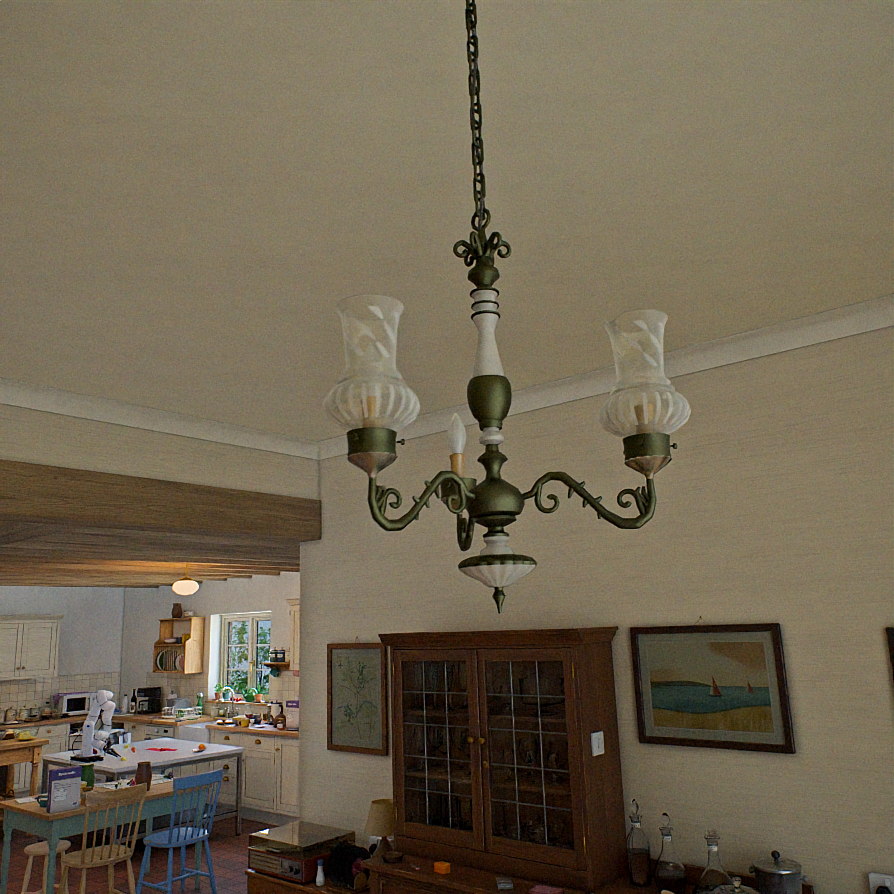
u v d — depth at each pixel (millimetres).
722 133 1863
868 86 1714
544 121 1795
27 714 9929
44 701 10307
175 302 2703
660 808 3201
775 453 3113
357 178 1996
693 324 3074
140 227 2198
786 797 2909
